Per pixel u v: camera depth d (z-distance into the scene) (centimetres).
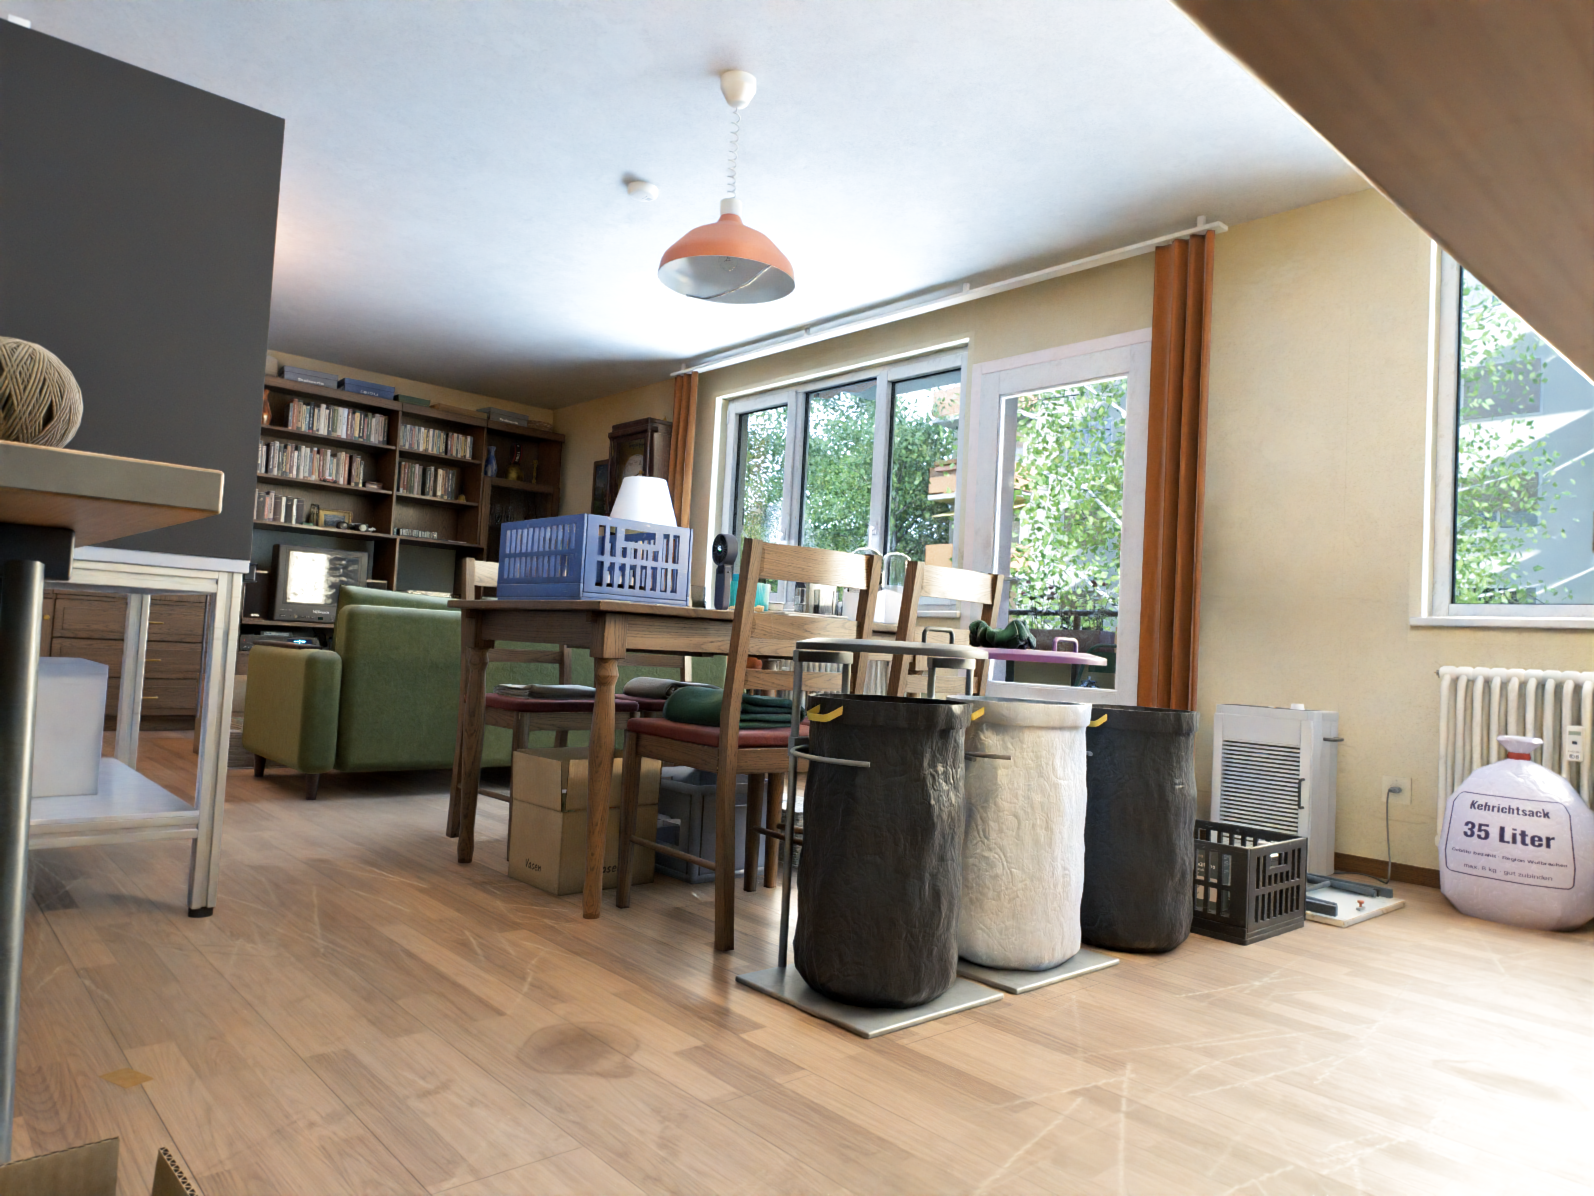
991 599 287.2
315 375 664.7
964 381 511.4
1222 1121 153.8
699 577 649.9
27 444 56.5
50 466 57.0
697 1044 172.5
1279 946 254.8
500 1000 188.1
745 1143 139.0
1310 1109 159.8
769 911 261.9
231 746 456.7
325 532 666.1
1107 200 390.5
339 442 678.5
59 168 210.9
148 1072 150.7
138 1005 176.3
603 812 246.6
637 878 282.3
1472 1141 151.7
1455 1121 158.3
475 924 236.0
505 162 386.1
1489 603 344.0
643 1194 124.8
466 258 487.7
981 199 395.5
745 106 321.9
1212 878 283.3
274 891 255.3
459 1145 134.3
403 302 558.8
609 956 217.7
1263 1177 137.4
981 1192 129.6
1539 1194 136.9
